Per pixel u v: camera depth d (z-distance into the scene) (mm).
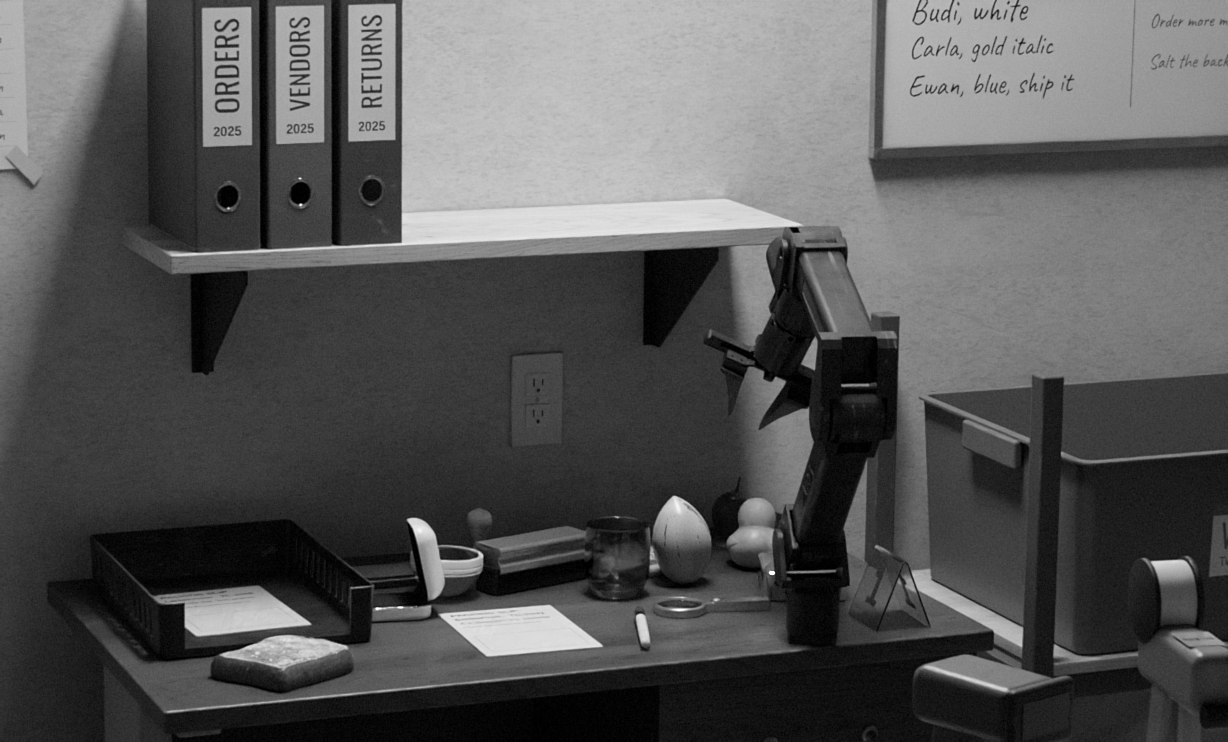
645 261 4339
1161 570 2751
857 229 4451
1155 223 4623
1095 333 4616
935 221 4493
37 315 4055
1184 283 4657
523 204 4267
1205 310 4677
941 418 4406
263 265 3898
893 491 4473
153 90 4013
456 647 3851
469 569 4036
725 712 3862
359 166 3926
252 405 4177
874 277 4473
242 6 3841
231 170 3869
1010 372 4576
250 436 4183
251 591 4060
